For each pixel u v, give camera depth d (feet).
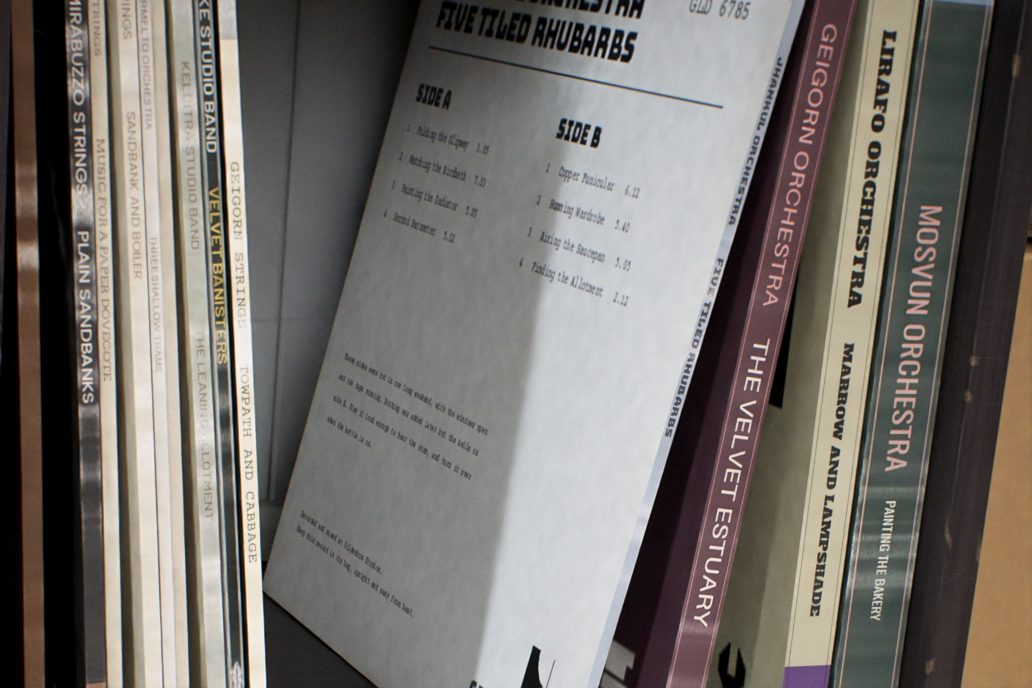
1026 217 2.801
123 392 2.467
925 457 2.895
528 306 3.086
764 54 2.695
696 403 2.821
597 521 2.832
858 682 2.943
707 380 2.803
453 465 3.193
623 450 2.809
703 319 2.725
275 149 3.771
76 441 2.447
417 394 3.331
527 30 3.231
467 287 3.252
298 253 3.831
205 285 2.454
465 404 3.194
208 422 2.494
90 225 2.383
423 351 3.338
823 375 2.807
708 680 3.056
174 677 2.546
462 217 3.305
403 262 3.451
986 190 2.792
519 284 3.119
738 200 2.704
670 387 2.744
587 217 2.989
